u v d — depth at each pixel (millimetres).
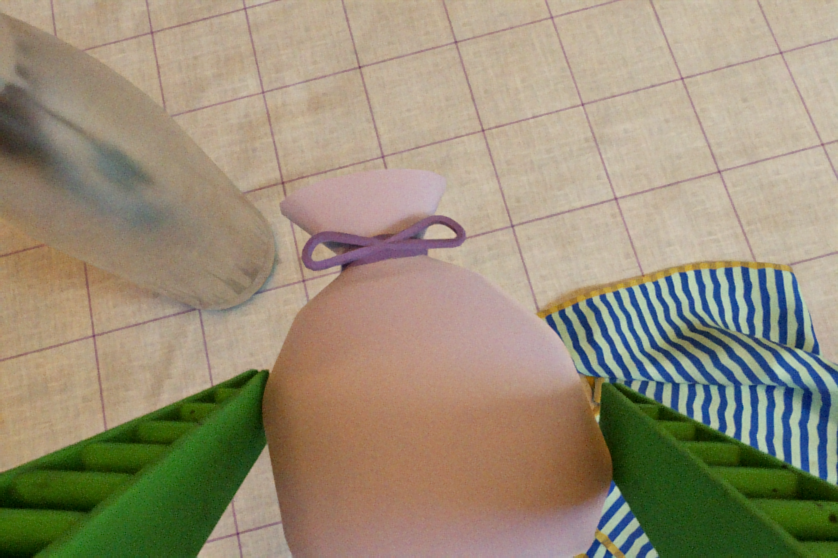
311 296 364
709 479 80
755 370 309
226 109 395
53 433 353
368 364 121
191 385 356
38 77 172
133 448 84
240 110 395
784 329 340
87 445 85
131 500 71
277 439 118
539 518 107
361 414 115
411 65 396
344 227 154
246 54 404
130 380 358
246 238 310
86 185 196
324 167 383
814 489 80
